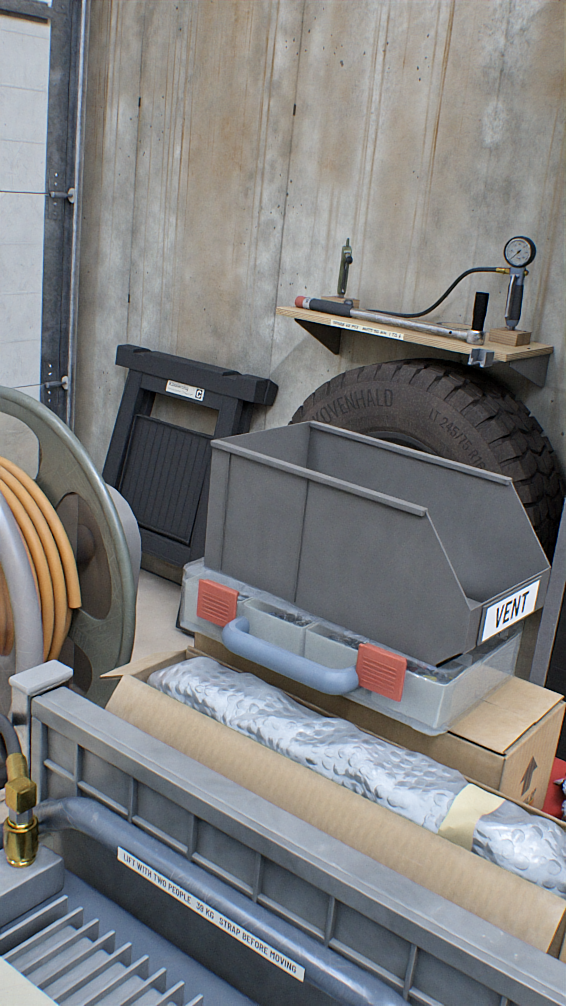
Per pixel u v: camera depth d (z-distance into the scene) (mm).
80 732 803
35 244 3064
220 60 2798
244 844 720
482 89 2343
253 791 772
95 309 3315
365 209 2606
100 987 639
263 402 2864
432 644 765
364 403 2389
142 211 3097
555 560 1819
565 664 1848
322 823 736
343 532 801
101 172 3174
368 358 2692
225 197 2884
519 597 800
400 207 2541
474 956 601
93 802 743
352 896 653
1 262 2984
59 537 1037
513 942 614
